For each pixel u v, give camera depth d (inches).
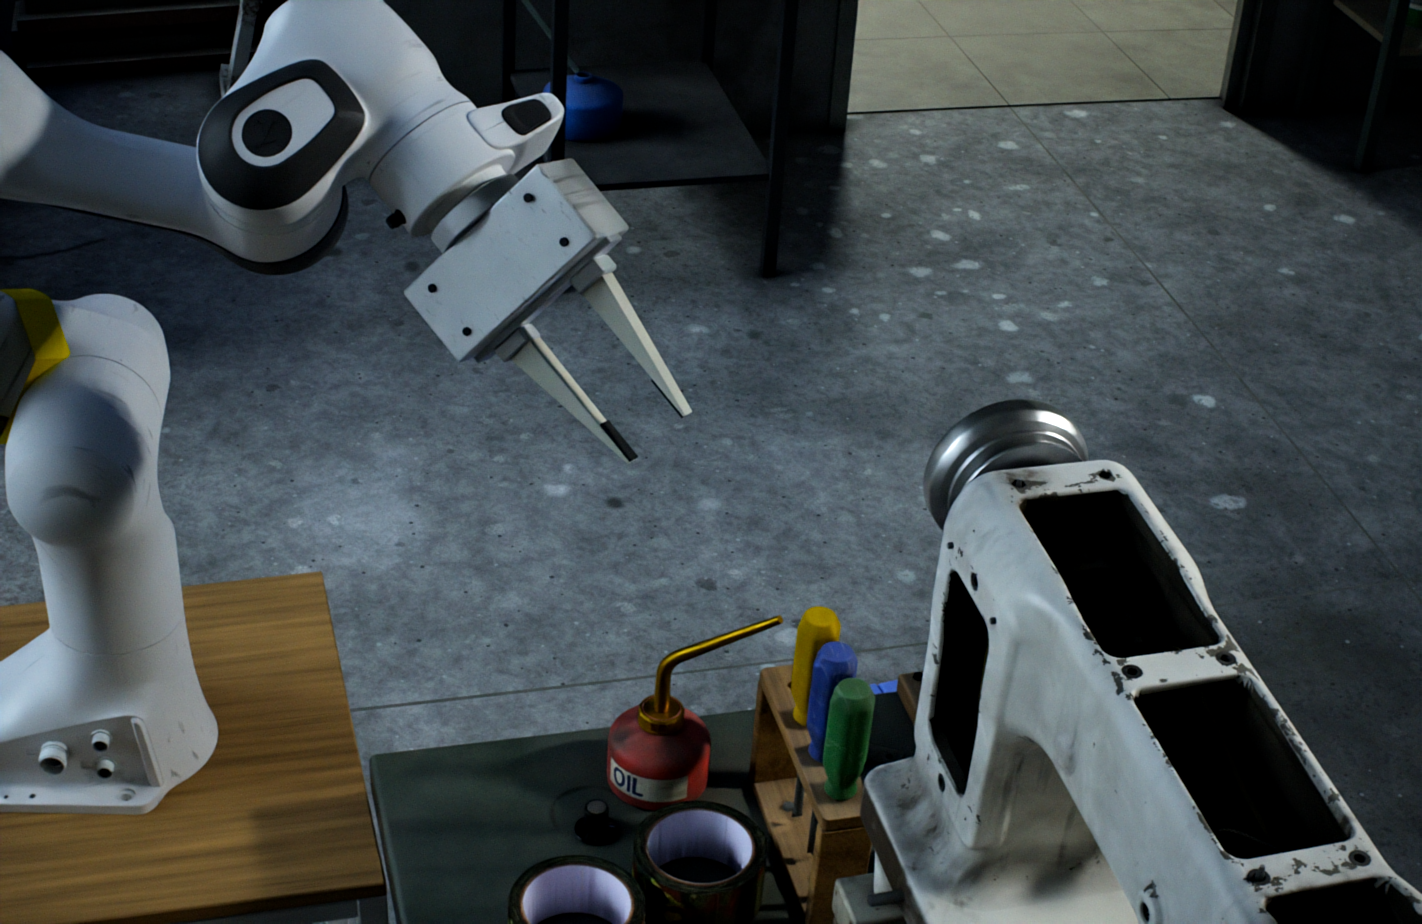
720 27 167.12
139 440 58.75
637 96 158.83
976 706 50.04
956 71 186.88
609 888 58.77
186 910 62.57
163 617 64.25
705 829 61.21
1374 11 175.74
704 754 63.24
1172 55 193.57
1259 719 41.49
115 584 62.16
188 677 66.67
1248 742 42.03
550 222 52.79
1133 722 40.39
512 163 55.26
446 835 62.13
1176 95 185.75
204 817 65.85
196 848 64.68
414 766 64.54
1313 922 39.11
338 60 53.24
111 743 65.24
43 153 54.45
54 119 54.86
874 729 67.17
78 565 61.18
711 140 153.07
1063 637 42.97
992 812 47.25
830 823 57.12
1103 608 45.07
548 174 52.63
